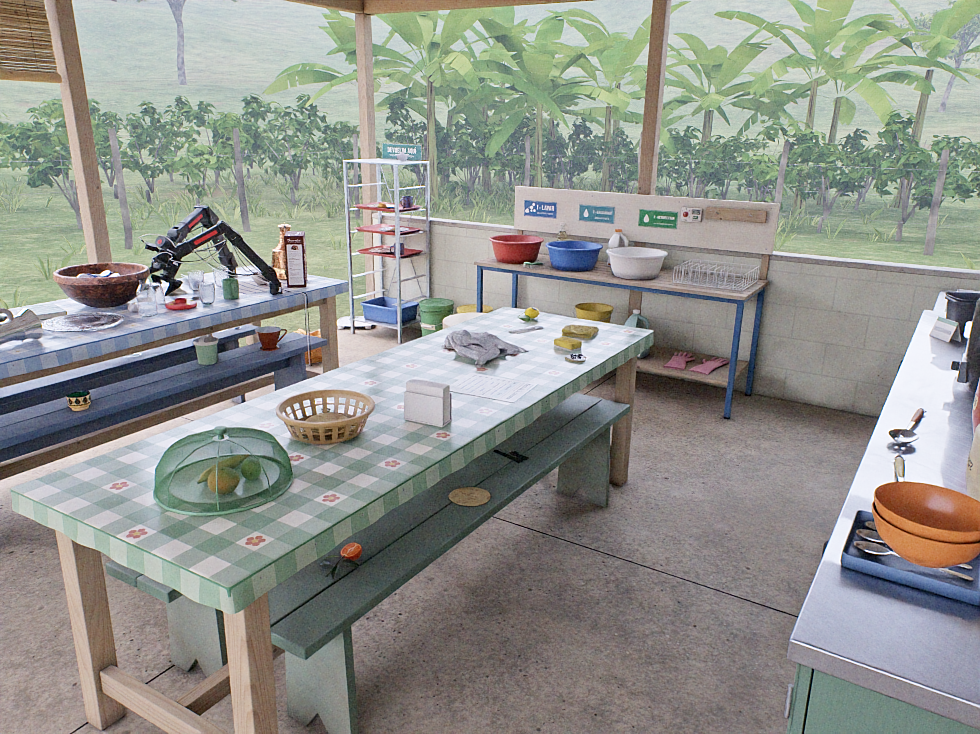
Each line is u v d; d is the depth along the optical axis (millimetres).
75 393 3317
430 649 2523
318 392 2417
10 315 3071
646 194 4962
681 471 3827
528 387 2729
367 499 1919
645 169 4923
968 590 1296
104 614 2120
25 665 2440
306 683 2152
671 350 5059
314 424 2162
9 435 3027
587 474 3463
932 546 1127
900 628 1236
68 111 4118
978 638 1219
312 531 1769
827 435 4306
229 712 2254
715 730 2221
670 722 2244
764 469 3870
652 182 4945
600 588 2864
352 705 2087
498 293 5764
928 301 4289
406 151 5835
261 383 4498
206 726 1952
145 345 3463
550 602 2776
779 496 3596
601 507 3457
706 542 3191
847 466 3925
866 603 1296
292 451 2183
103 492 1936
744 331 4862
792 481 3748
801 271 4593
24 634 2580
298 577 2134
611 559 3053
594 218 5164
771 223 4583
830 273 4512
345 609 2000
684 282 4505
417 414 2394
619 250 4872
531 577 2923
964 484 1730
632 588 2869
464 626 2638
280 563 1673
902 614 1271
